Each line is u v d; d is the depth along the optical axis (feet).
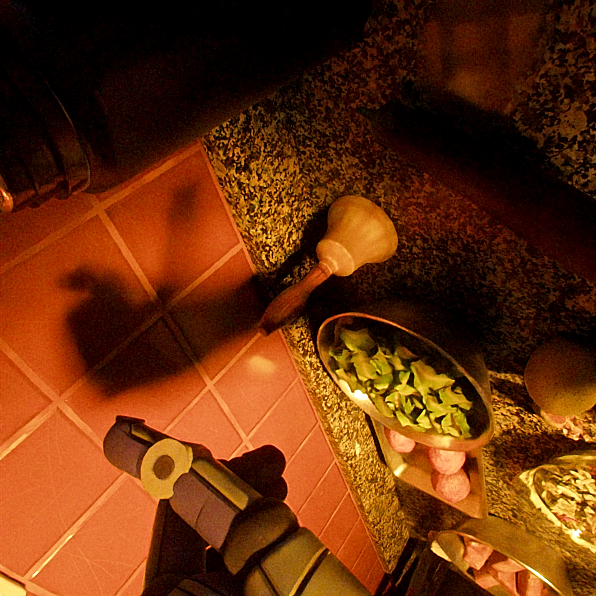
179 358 1.315
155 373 1.259
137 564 1.356
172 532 0.414
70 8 0.533
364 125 1.204
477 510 2.147
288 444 1.867
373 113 1.047
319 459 2.100
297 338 1.644
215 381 1.453
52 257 0.975
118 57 0.562
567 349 1.123
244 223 1.338
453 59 0.950
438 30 0.930
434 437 1.635
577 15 0.773
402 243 1.402
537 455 1.676
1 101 0.504
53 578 1.140
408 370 1.441
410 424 1.697
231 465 0.531
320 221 1.581
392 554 3.062
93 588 1.246
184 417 1.380
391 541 2.983
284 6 0.755
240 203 1.287
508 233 1.143
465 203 1.166
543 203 0.905
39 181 0.571
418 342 1.361
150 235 1.153
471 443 1.473
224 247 1.360
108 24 0.555
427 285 1.454
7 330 0.934
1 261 0.898
